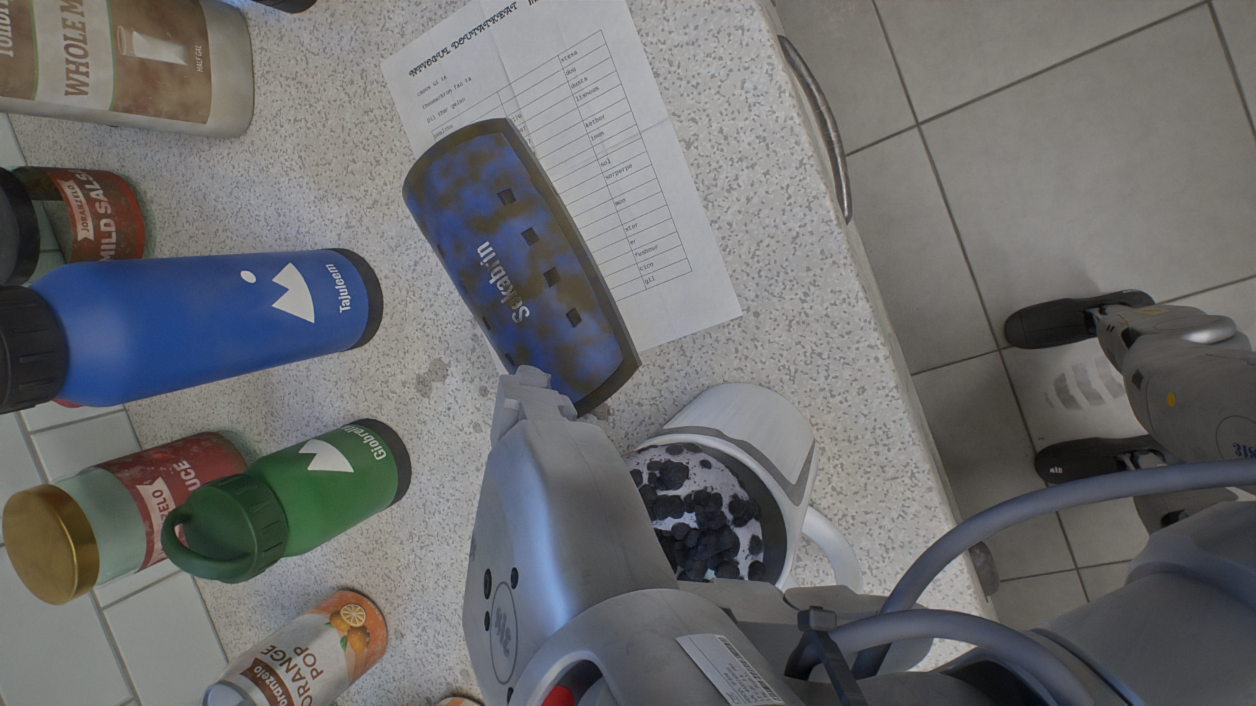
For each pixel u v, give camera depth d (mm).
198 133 477
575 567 160
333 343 450
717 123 373
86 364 311
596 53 391
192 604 613
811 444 358
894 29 1121
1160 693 112
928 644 212
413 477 501
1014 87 1073
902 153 1150
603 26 386
